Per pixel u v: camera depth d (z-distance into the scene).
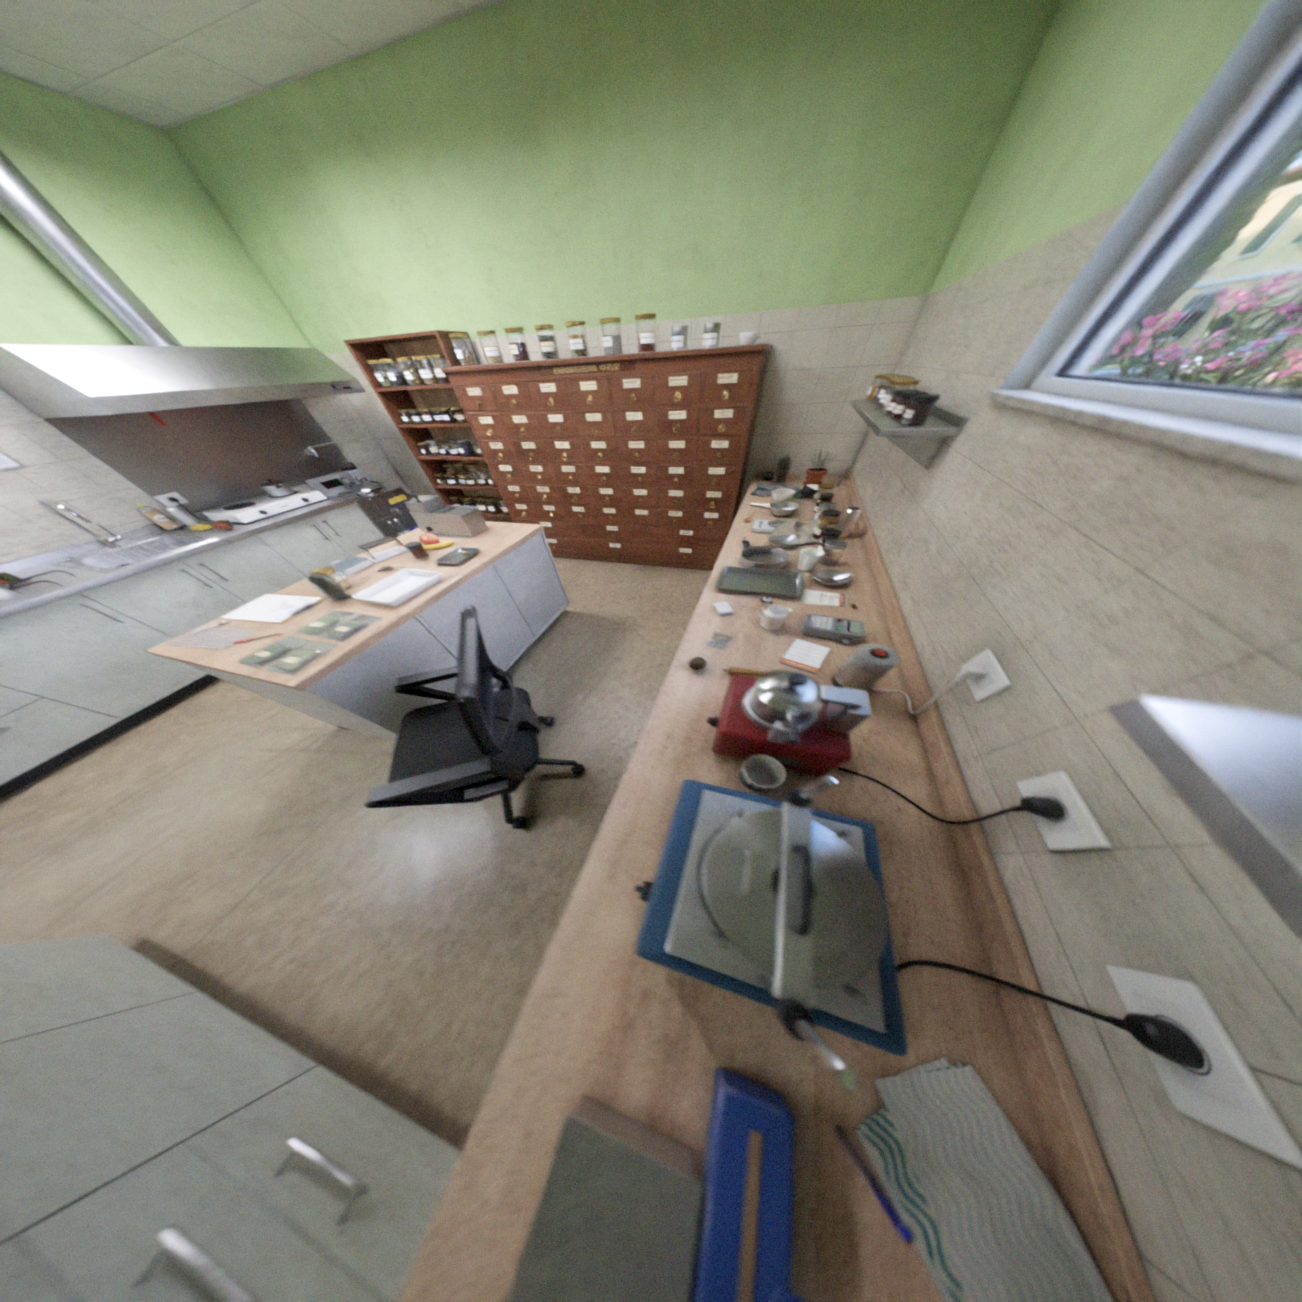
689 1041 0.450
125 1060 0.747
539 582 2.134
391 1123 0.789
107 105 1.700
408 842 1.384
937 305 1.503
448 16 1.385
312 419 2.763
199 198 2.032
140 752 1.804
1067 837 0.446
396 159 1.750
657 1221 0.330
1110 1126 0.347
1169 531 0.432
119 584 1.753
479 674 1.213
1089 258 0.689
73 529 1.922
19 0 1.234
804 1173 0.374
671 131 1.482
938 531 0.987
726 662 1.007
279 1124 0.715
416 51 1.479
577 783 1.543
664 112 1.449
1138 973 0.350
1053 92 1.002
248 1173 0.618
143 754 1.793
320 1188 0.629
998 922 0.494
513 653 2.064
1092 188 0.733
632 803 0.698
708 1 1.243
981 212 1.294
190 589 1.982
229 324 2.253
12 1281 0.437
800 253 1.667
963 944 0.509
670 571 3.059
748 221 1.628
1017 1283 0.321
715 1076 0.417
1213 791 0.190
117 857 1.398
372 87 1.586
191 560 1.958
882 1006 0.390
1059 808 0.458
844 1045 0.441
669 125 1.471
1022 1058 0.420
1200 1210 0.284
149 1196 0.551
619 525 2.854
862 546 1.553
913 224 1.519
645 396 2.013
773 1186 0.340
